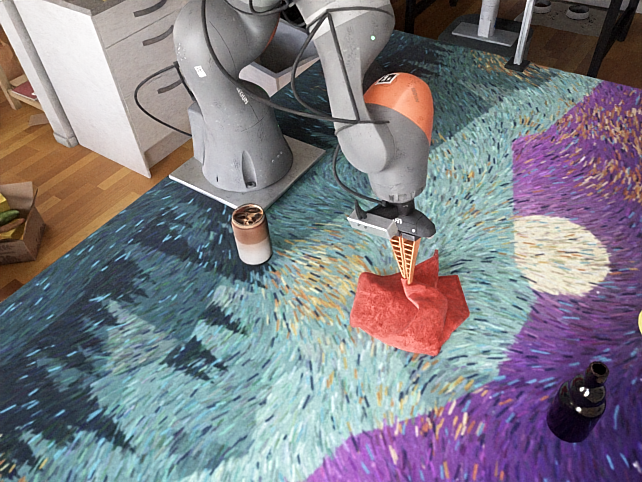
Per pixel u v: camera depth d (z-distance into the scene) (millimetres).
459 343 1072
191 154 3071
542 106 1601
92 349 1113
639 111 1556
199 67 1171
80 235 2675
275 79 2439
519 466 907
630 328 1074
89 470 944
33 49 2793
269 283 1204
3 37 4210
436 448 934
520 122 1555
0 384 1070
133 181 2937
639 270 1170
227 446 958
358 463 925
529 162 1433
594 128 1515
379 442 947
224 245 1291
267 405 1006
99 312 1176
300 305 1158
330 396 1011
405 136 877
